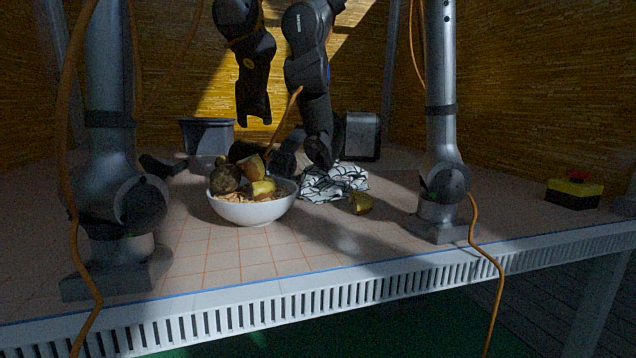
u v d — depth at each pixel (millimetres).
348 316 961
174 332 297
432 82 426
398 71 1437
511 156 883
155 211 314
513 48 858
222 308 306
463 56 1039
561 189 621
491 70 933
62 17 1043
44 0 998
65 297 298
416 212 505
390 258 402
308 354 814
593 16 669
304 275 361
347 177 690
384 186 736
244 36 485
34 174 768
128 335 286
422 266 387
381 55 1469
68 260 377
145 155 825
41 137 940
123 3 295
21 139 850
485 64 953
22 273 348
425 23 415
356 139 976
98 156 303
